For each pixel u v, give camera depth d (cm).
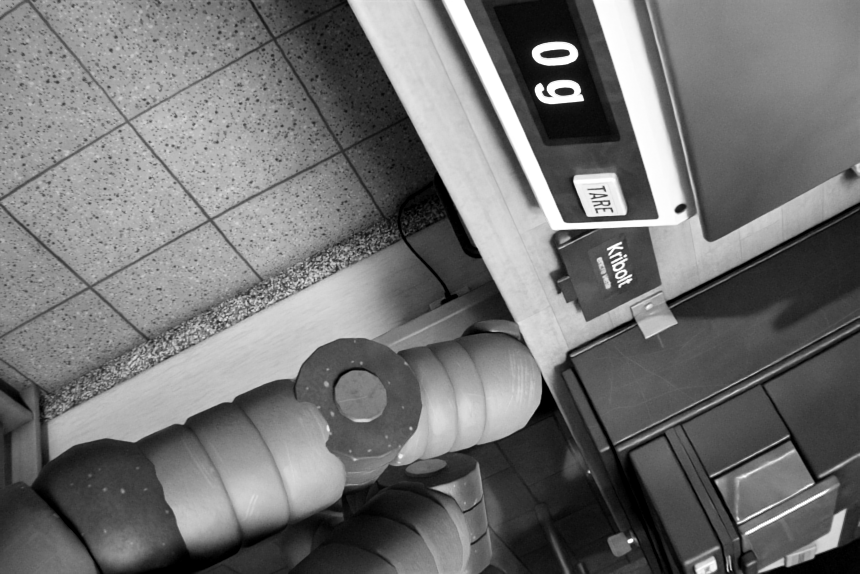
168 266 180.7
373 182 180.8
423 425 11.6
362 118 167.7
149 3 136.5
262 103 158.3
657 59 43.3
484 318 149.0
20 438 186.3
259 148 165.6
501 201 59.4
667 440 68.2
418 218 185.9
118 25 137.6
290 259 190.0
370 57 157.9
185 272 183.4
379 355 11.6
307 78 157.2
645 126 46.9
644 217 53.9
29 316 178.5
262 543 172.6
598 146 49.2
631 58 42.8
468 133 54.0
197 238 177.5
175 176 164.3
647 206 52.9
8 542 8.6
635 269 66.8
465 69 50.3
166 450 10.2
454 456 13.8
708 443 66.6
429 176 184.1
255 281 191.7
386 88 164.1
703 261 71.7
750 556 64.6
